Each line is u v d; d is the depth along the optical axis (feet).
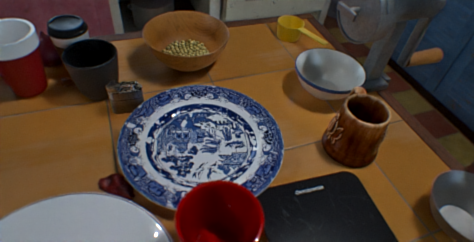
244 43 2.485
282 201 1.497
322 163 1.746
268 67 2.300
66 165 1.594
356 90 1.772
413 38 2.131
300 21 2.569
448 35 5.916
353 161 1.708
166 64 2.037
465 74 5.784
